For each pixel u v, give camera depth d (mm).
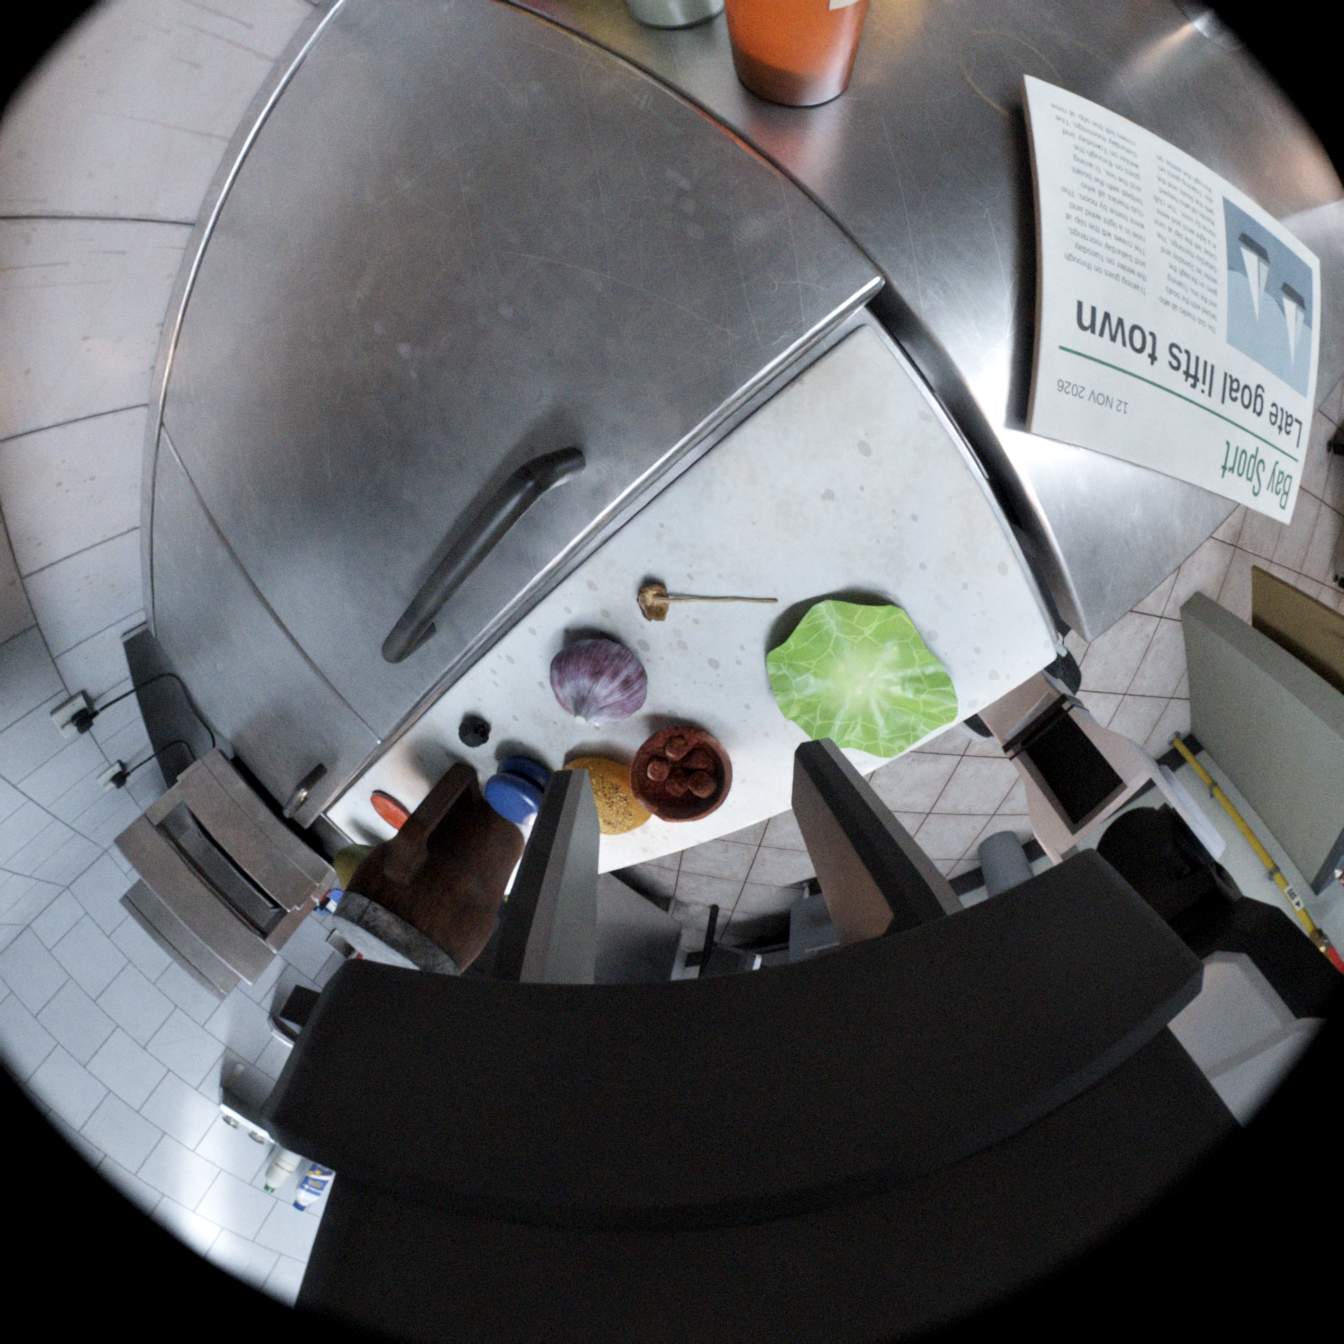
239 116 132
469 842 334
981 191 130
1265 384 91
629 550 250
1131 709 1001
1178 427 129
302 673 319
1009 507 274
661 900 1930
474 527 167
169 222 156
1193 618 769
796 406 200
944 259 152
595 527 203
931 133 123
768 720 273
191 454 263
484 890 311
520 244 157
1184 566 791
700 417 172
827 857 74
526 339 174
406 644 205
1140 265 105
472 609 238
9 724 209
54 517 211
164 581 367
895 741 244
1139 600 179
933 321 166
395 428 206
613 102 122
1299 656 390
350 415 209
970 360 168
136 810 721
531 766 329
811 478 212
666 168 133
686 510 234
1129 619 913
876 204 149
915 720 244
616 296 160
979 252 144
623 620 269
